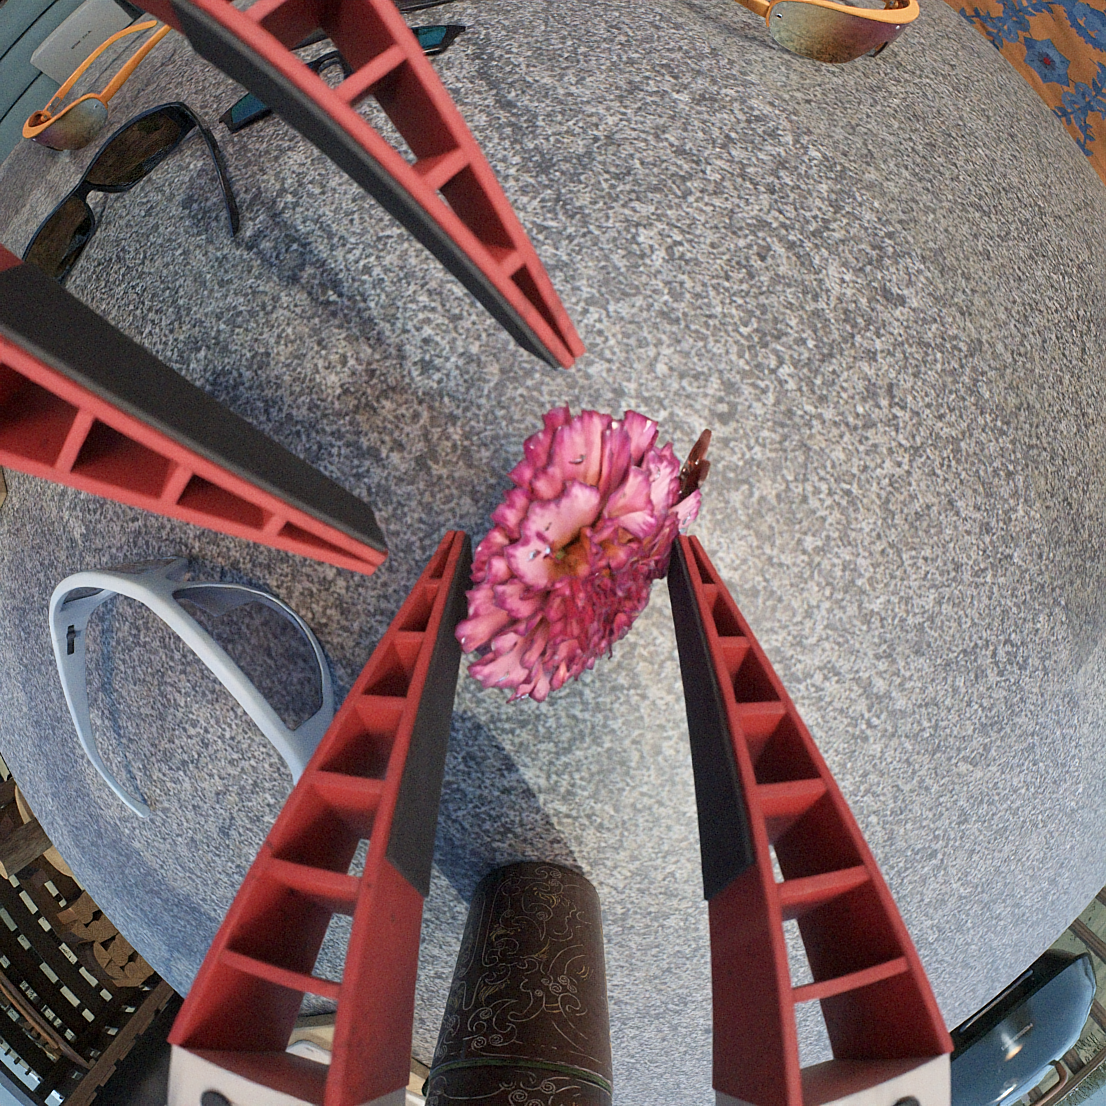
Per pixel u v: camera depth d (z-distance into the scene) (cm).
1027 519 17.1
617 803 18.7
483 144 16.1
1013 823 18.8
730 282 16.6
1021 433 16.7
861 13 9.7
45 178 15.6
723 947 5.8
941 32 12.9
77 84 14.1
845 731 18.3
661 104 15.7
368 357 17.2
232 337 17.2
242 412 17.5
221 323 17.1
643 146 16.0
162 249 16.7
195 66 15.0
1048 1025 23.5
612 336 17.0
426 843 7.1
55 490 18.1
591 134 16.0
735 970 5.2
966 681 17.9
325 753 6.6
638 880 19.1
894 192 15.7
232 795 19.3
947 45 13.2
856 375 16.8
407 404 17.4
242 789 19.2
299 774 13.8
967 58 13.2
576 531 10.3
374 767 8.2
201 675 18.7
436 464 17.6
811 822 6.4
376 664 8.0
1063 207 14.5
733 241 16.4
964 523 17.2
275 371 17.3
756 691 8.2
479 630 9.6
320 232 16.7
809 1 10.0
